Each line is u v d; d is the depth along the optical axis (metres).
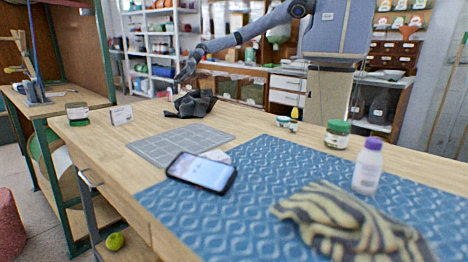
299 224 0.429
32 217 1.622
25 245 1.411
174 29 3.612
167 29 3.696
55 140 1.564
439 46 2.006
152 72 4.357
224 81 3.095
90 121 0.943
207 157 0.630
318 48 1.463
